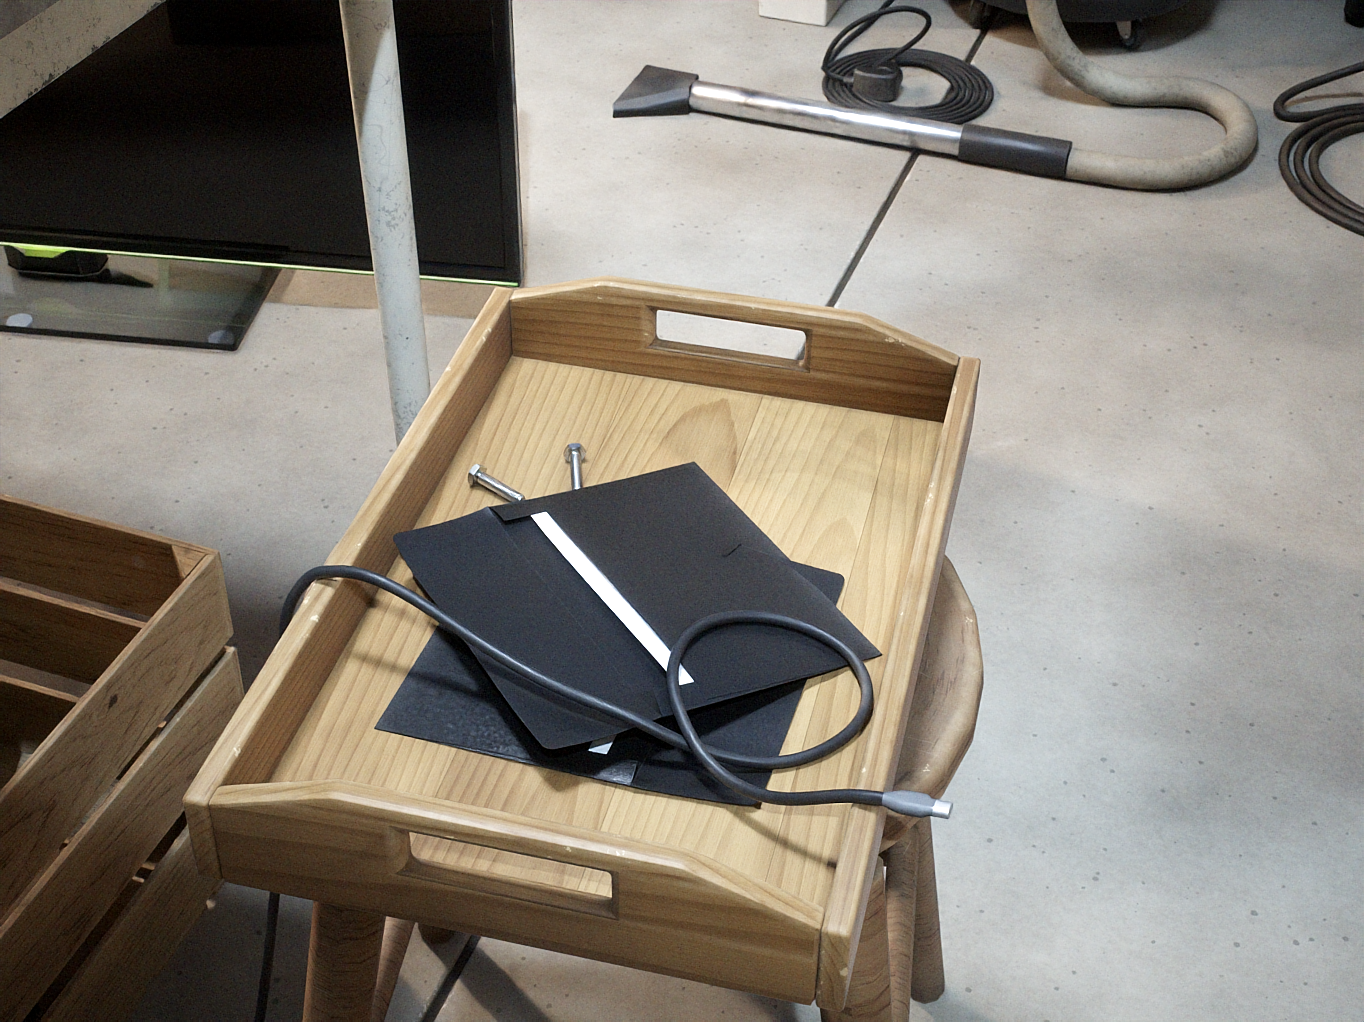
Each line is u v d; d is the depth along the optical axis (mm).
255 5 1712
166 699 1195
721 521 922
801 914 691
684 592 866
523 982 1267
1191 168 2098
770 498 943
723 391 1014
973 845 1366
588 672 821
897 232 2036
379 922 853
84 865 1146
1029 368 1839
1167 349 1868
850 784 794
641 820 776
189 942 1289
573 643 836
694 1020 1245
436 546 879
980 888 1335
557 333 1020
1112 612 1564
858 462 967
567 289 1003
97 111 1797
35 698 1371
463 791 787
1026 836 1374
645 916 708
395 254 1177
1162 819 1388
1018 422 1770
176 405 1771
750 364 1002
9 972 1093
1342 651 1532
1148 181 2097
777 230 2035
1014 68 2349
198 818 738
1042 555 1620
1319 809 1398
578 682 815
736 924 698
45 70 820
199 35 1736
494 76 1725
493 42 1702
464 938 1295
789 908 691
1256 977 1279
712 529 915
